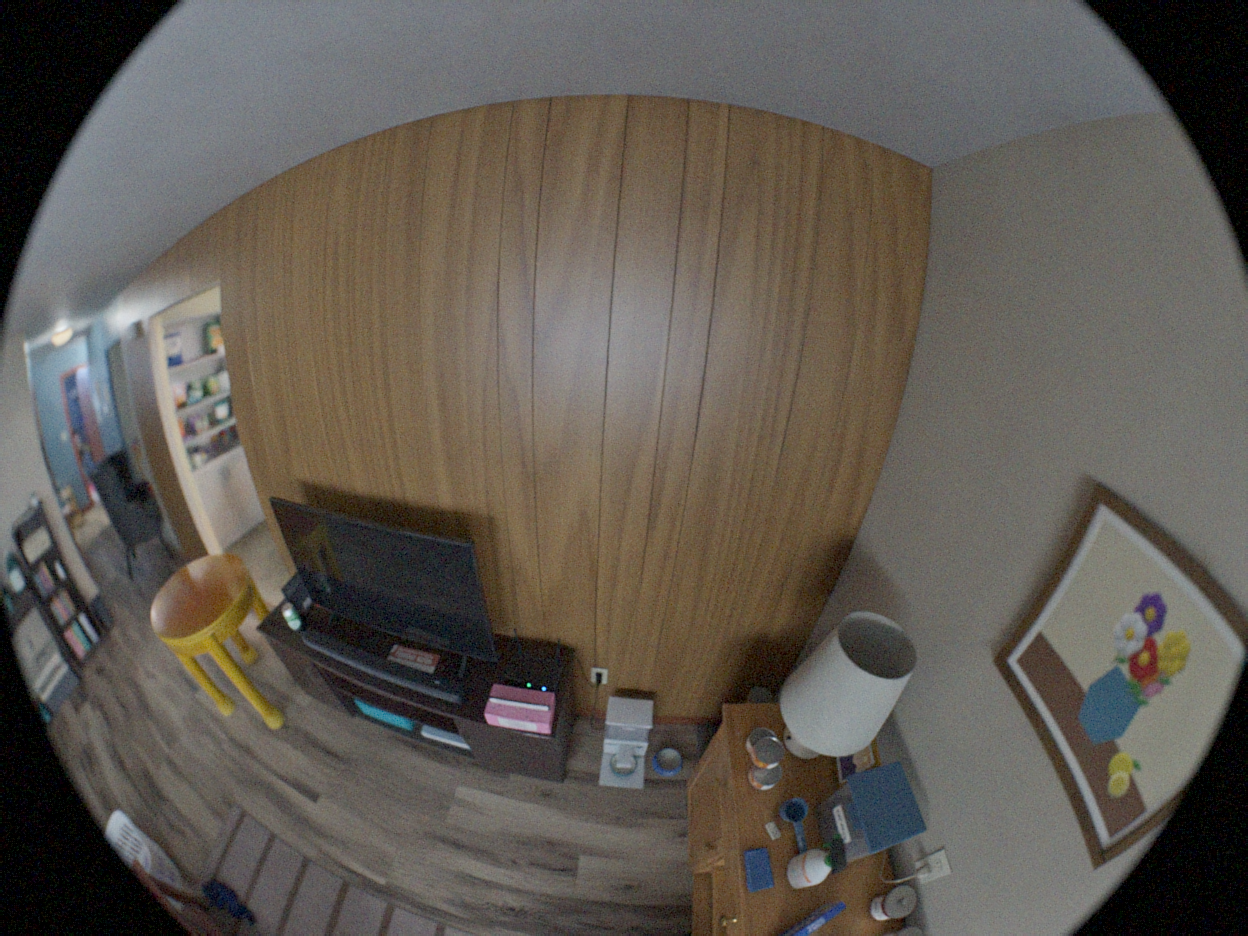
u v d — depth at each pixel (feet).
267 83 0.811
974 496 1.991
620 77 1.876
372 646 3.874
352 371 3.219
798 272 2.645
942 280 2.276
